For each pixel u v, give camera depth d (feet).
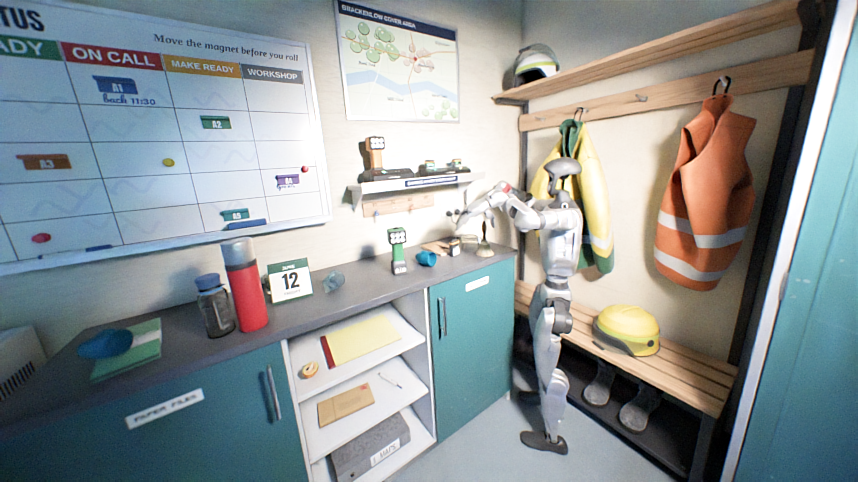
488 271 3.846
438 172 4.126
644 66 3.661
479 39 4.733
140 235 2.704
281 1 3.088
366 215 4.020
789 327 2.088
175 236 2.853
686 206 3.174
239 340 2.266
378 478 3.416
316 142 3.475
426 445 3.785
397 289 3.012
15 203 2.257
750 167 3.116
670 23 3.484
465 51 4.608
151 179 2.685
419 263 3.763
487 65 4.925
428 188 4.622
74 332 2.593
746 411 2.369
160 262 2.858
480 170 5.235
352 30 3.531
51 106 2.282
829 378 1.970
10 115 2.177
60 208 2.394
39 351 2.374
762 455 2.329
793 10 2.361
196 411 2.142
